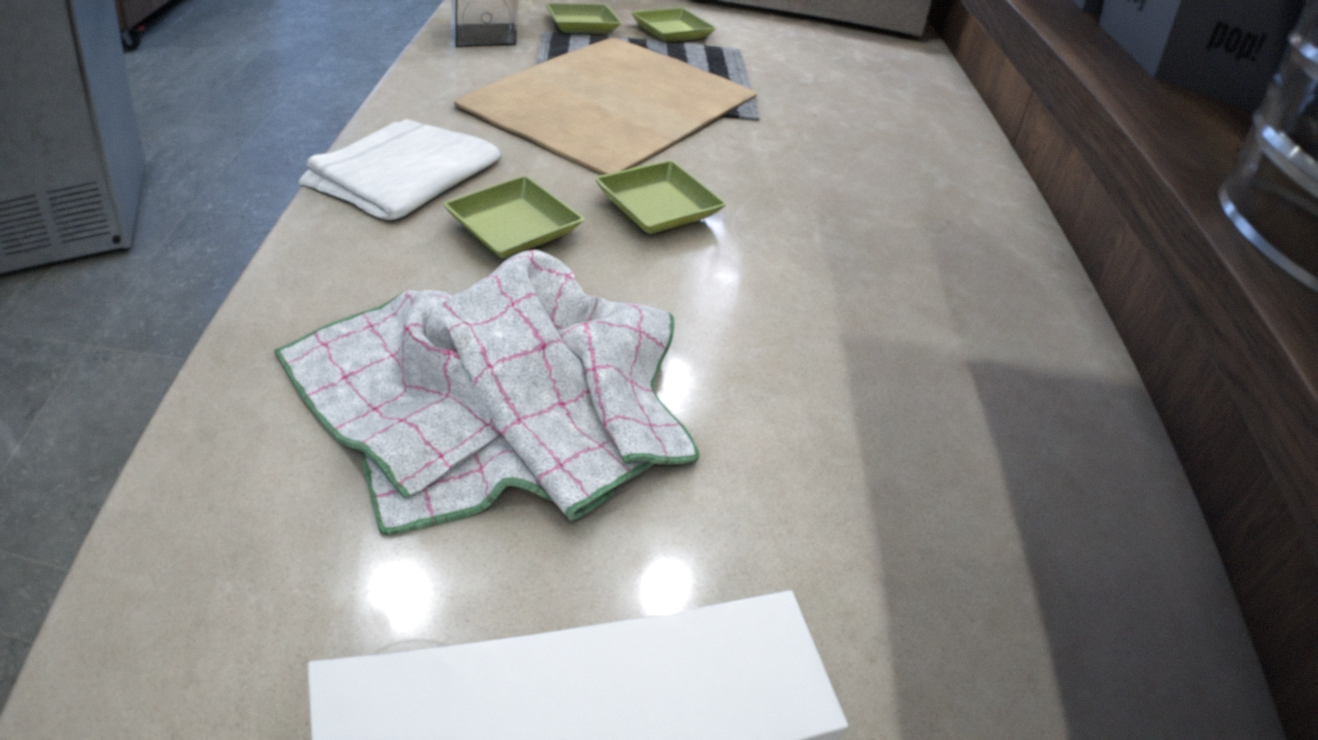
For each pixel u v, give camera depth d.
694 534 0.498
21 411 1.634
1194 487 0.562
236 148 2.535
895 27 1.194
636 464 0.521
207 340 0.573
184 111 2.708
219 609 0.421
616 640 0.357
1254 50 0.299
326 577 0.446
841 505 0.525
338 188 0.719
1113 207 0.726
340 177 0.715
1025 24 0.347
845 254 0.737
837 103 0.984
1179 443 0.591
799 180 0.827
